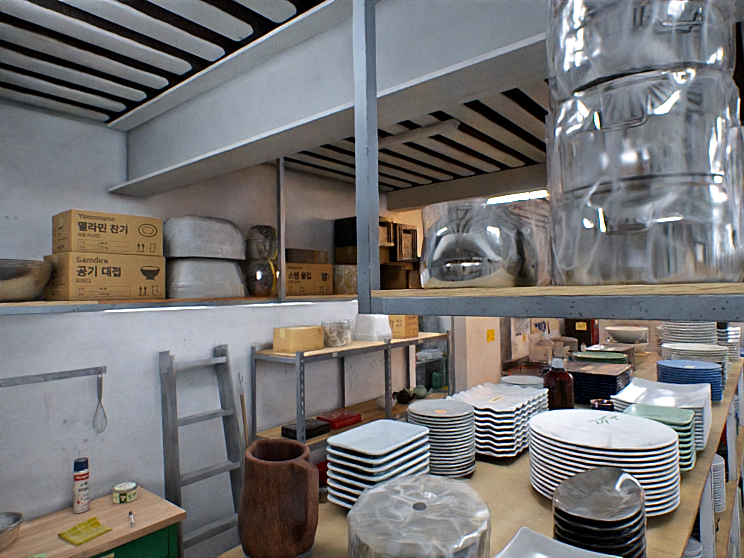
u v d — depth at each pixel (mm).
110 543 1941
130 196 2528
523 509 952
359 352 3169
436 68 1305
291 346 2910
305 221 3484
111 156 2461
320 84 1593
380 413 3495
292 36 1620
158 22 1556
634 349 2531
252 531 741
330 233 3680
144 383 2555
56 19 1524
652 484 877
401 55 1381
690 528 873
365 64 844
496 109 2351
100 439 2380
